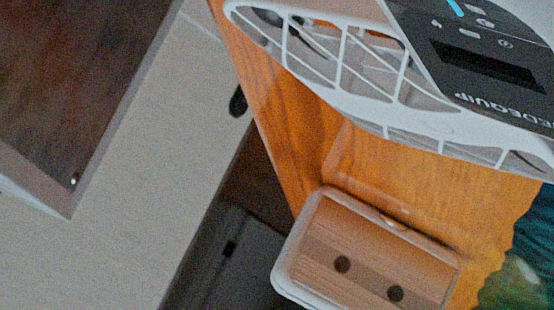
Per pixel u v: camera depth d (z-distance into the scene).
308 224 0.933
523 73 0.355
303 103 0.754
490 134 0.503
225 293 7.208
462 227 0.879
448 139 0.523
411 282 0.943
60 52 0.929
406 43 0.371
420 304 0.942
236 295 7.265
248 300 7.325
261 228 7.294
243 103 3.598
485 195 0.763
